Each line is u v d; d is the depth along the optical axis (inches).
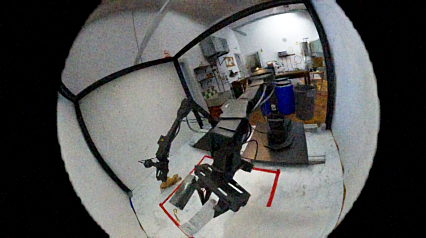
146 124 29.42
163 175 18.00
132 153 24.44
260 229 8.30
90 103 13.87
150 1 46.68
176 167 28.37
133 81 25.95
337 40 6.20
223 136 6.93
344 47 4.98
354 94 5.87
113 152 19.16
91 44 20.72
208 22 131.61
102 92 17.34
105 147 17.24
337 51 7.93
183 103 24.13
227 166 7.45
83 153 7.70
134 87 26.38
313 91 57.62
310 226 4.14
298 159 15.18
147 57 66.33
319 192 8.30
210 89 128.40
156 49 72.03
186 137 42.67
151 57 69.25
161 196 18.73
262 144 23.42
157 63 30.91
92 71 29.79
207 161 27.29
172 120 38.02
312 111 64.61
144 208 14.91
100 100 16.99
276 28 153.59
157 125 32.62
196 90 110.20
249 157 21.38
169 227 10.83
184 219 12.75
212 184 7.04
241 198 5.71
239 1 95.33
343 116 10.72
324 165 11.70
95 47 25.79
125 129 23.37
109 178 14.78
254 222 9.82
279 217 8.85
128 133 24.02
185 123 42.59
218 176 7.14
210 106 118.95
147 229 9.24
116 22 33.30
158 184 22.83
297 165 15.69
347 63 6.02
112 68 43.84
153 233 8.65
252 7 15.11
